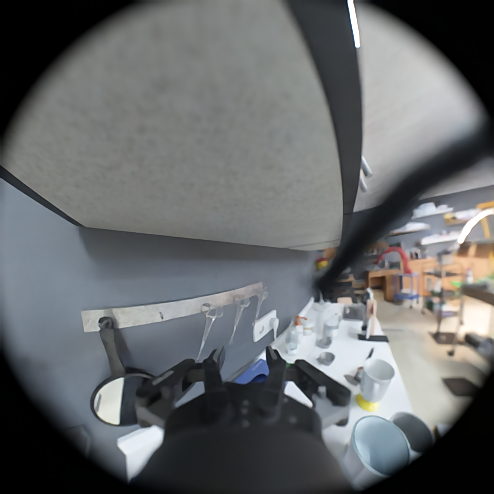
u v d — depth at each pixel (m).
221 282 0.311
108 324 0.098
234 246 0.368
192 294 0.244
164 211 0.115
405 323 0.835
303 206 0.131
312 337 0.471
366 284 2.290
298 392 0.195
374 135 0.681
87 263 0.098
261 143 0.050
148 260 0.186
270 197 0.111
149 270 0.184
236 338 0.307
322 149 0.051
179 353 0.181
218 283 0.303
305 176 0.078
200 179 0.076
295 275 0.708
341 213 0.149
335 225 0.215
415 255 1.370
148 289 0.175
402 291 1.321
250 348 0.339
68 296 0.064
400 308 1.205
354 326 0.449
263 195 0.107
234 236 0.277
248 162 0.065
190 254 0.259
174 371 0.052
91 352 0.064
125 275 0.147
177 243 0.238
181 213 0.128
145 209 0.101
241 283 0.365
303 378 0.062
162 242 0.213
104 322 0.086
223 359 0.101
